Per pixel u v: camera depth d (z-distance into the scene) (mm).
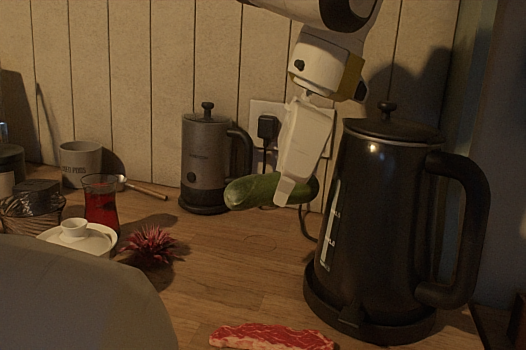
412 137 456
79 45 878
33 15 887
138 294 143
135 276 150
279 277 606
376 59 743
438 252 635
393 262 479
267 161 839
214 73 821
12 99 952
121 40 852
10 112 962
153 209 792
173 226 732
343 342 489
